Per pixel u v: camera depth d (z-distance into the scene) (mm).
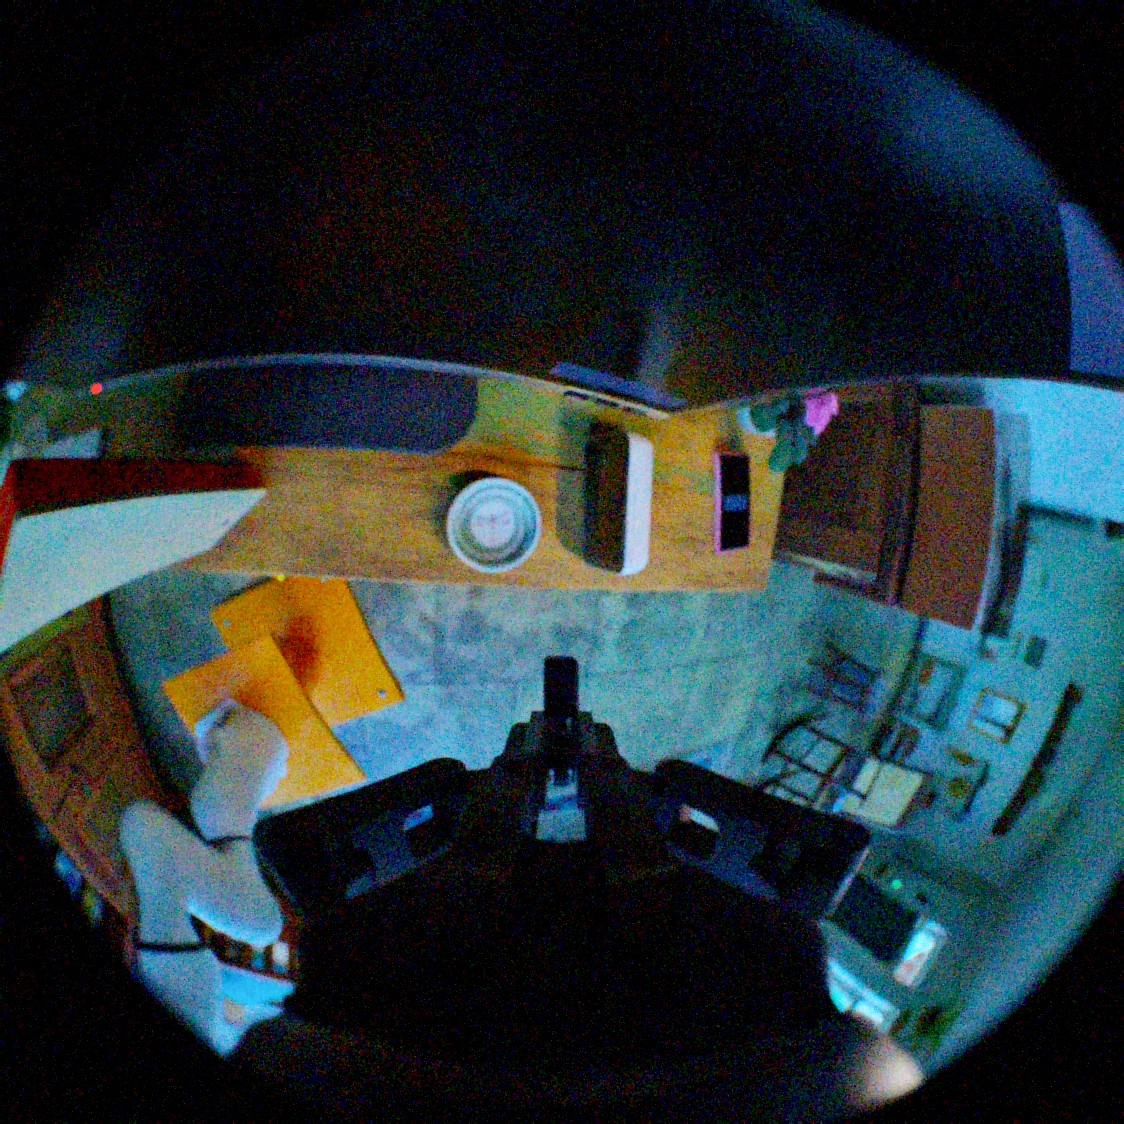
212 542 229
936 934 975
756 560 559
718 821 65
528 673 1031
